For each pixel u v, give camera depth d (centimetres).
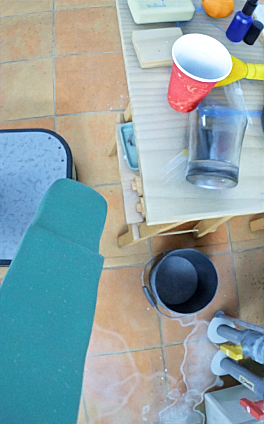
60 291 7.7
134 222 88.0
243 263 119.9
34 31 131.1
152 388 107.4
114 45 133.2
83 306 7.7
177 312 95.4
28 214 89.5
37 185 91.4
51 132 95.0
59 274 8.1
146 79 46.7
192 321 113.7
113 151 117.0
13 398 5.2
